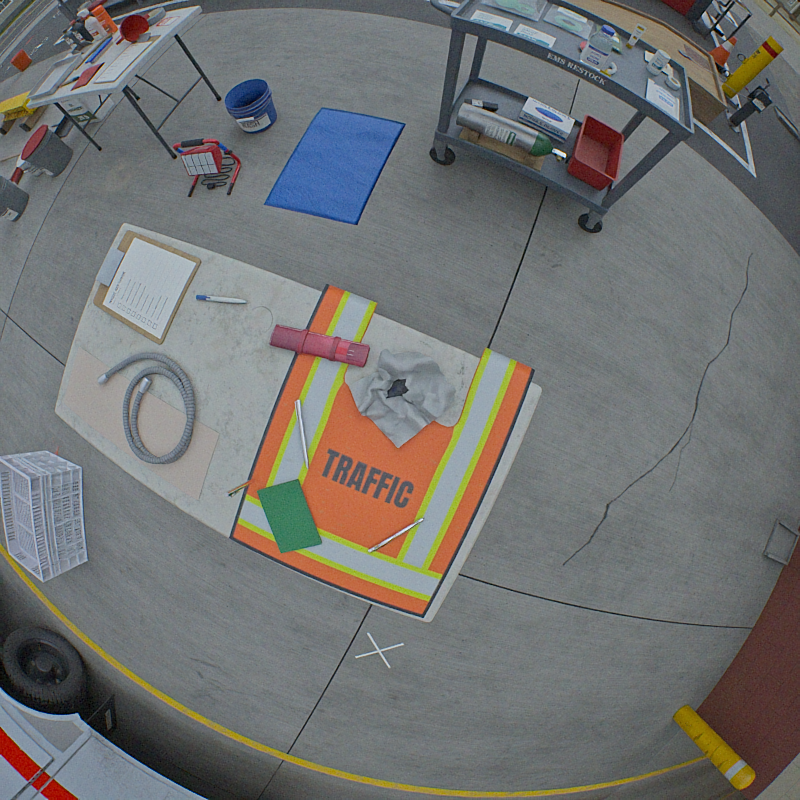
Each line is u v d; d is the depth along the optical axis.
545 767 1.388
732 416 1.480
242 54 1.548
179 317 0.738
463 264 1.495
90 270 1.489
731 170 1.546
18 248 1.496
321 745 1.398
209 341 0.736
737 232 1.524
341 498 0.723
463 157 1.516
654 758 1.372
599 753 1.389
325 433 0.728
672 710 1.400
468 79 1.284
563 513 1.460
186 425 0.697
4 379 1.462
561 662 1.429
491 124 1.177
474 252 1.497
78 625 1.405
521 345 1.484
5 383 1.461
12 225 1.504
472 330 1.485
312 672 1.422
